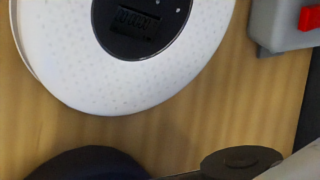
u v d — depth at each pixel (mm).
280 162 104
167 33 406
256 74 501
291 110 538
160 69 414
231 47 477
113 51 390
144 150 472
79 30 373
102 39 383
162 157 484
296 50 514
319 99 532
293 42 458
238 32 475
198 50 425
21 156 420
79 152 433
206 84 478
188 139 490
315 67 531
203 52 428
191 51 422
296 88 531
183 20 408
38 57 368
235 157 167
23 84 400
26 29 360
